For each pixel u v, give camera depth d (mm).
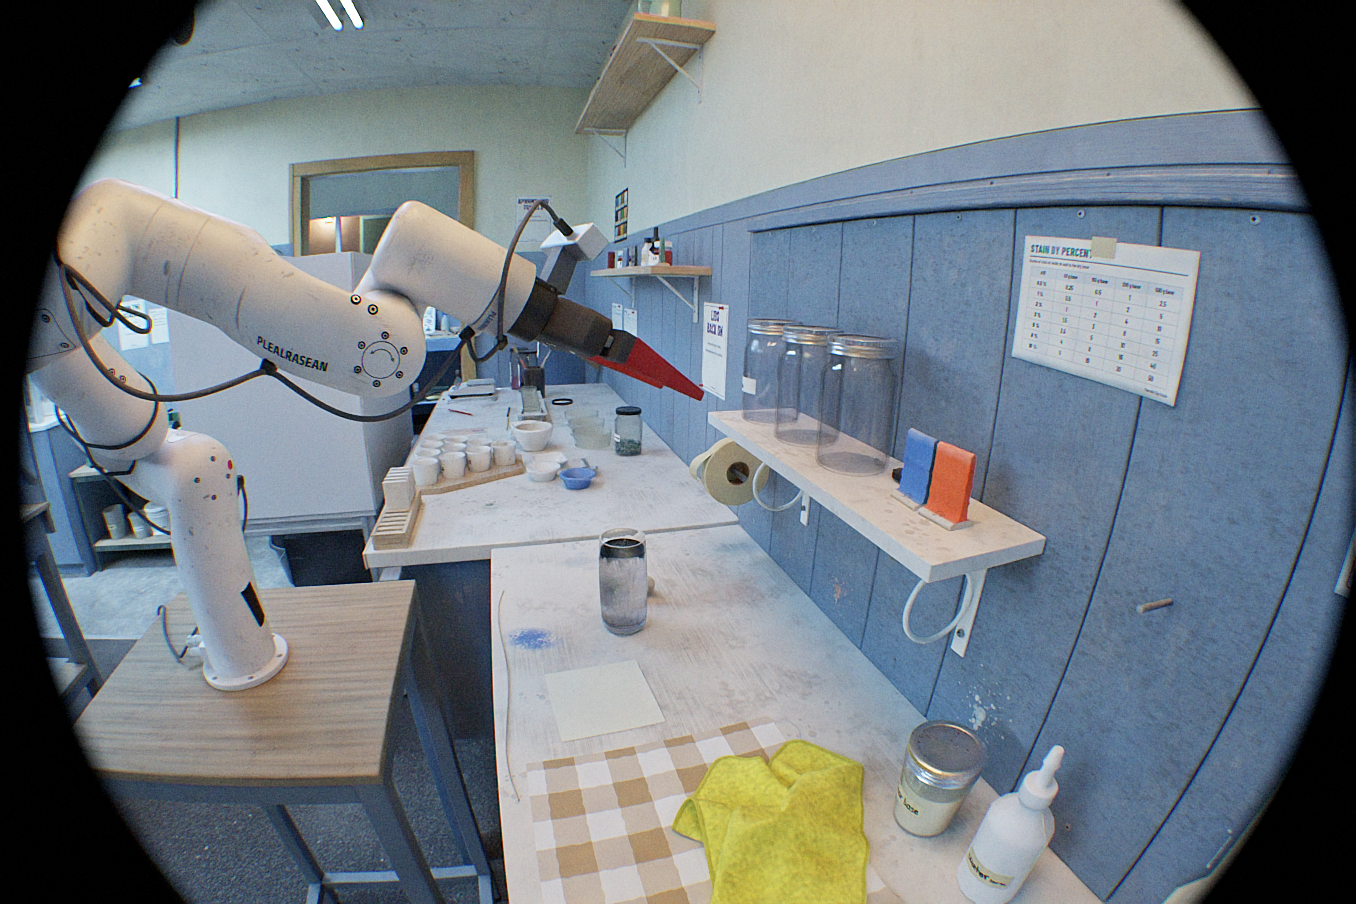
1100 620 385
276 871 1034
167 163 2140
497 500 1228
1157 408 332
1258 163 233
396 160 2606
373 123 2508
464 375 3089
